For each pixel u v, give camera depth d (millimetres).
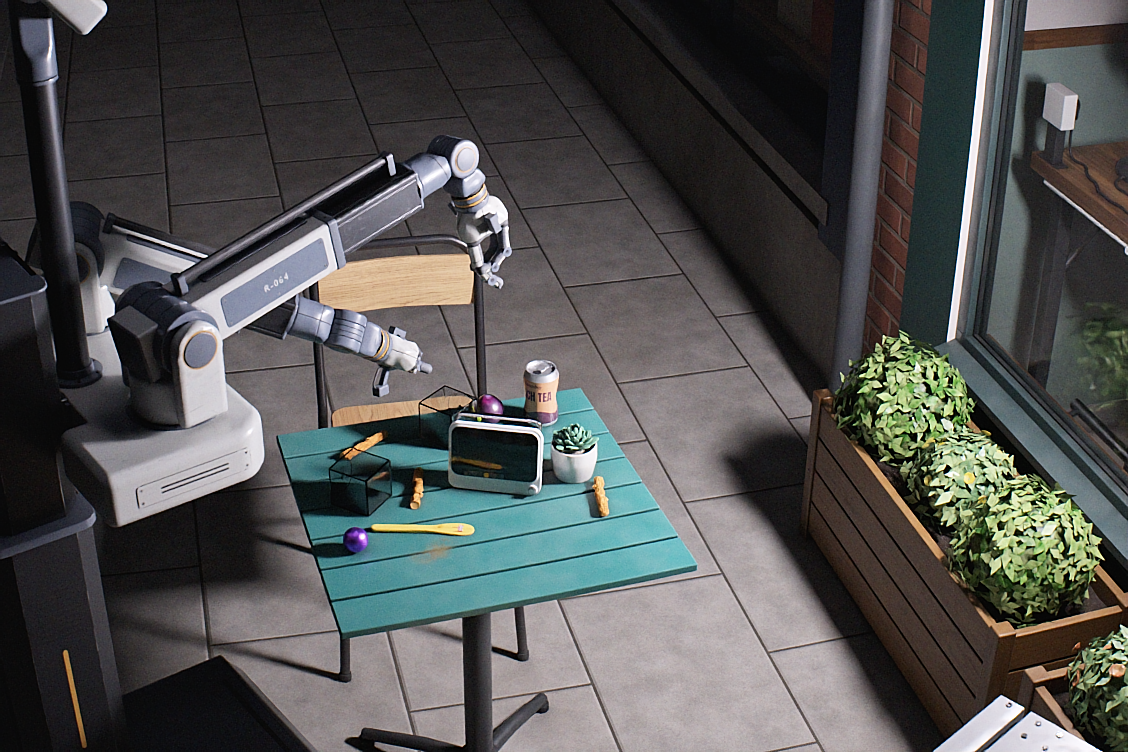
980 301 3684
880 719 3180
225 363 4580
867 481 3402
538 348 4672
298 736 2841
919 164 3845
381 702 3254
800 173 4493
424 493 2773
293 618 3512
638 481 2808
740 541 3785
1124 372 4147
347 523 2687
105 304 2536
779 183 4747
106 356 2463
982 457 3181
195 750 2756
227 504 3926
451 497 2762
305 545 3773
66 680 2392
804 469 4070
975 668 2931
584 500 2753
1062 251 3640
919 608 3171
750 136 4847
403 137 6183
